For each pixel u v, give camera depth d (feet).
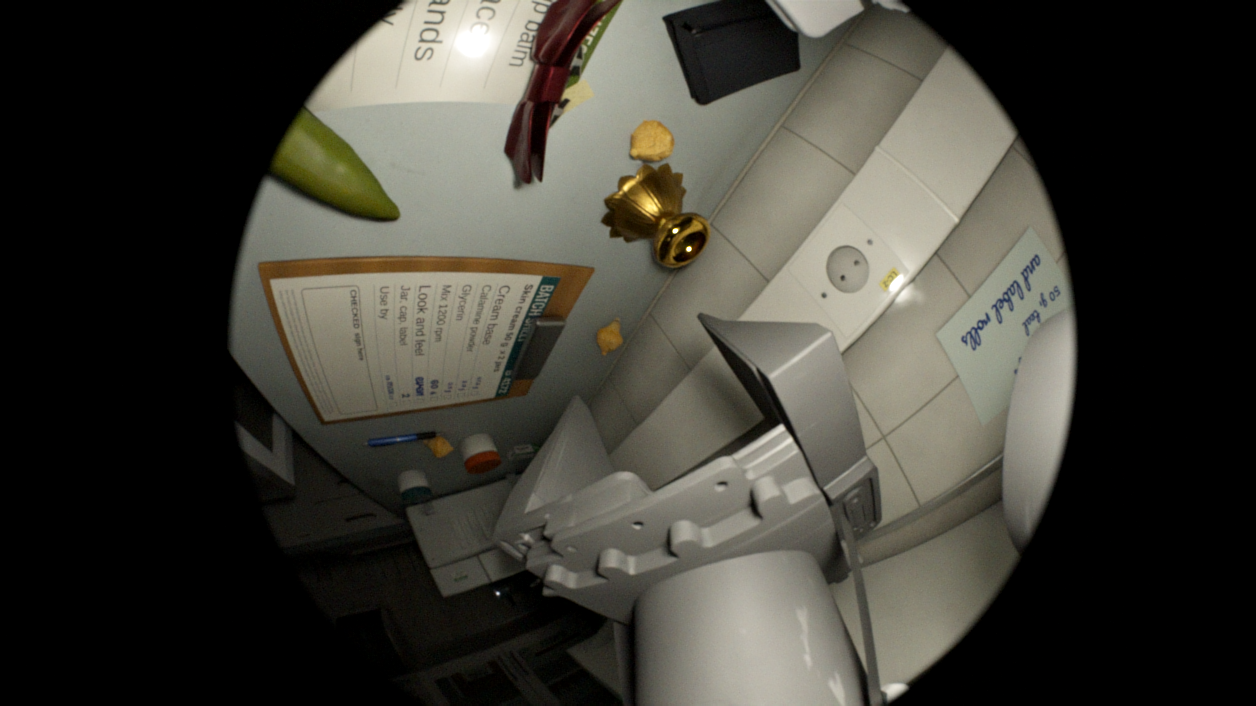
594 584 0.195
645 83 0.506
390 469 1.111
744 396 0.956
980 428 0.456
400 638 1.715
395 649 1.424
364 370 0.617
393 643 1.478
